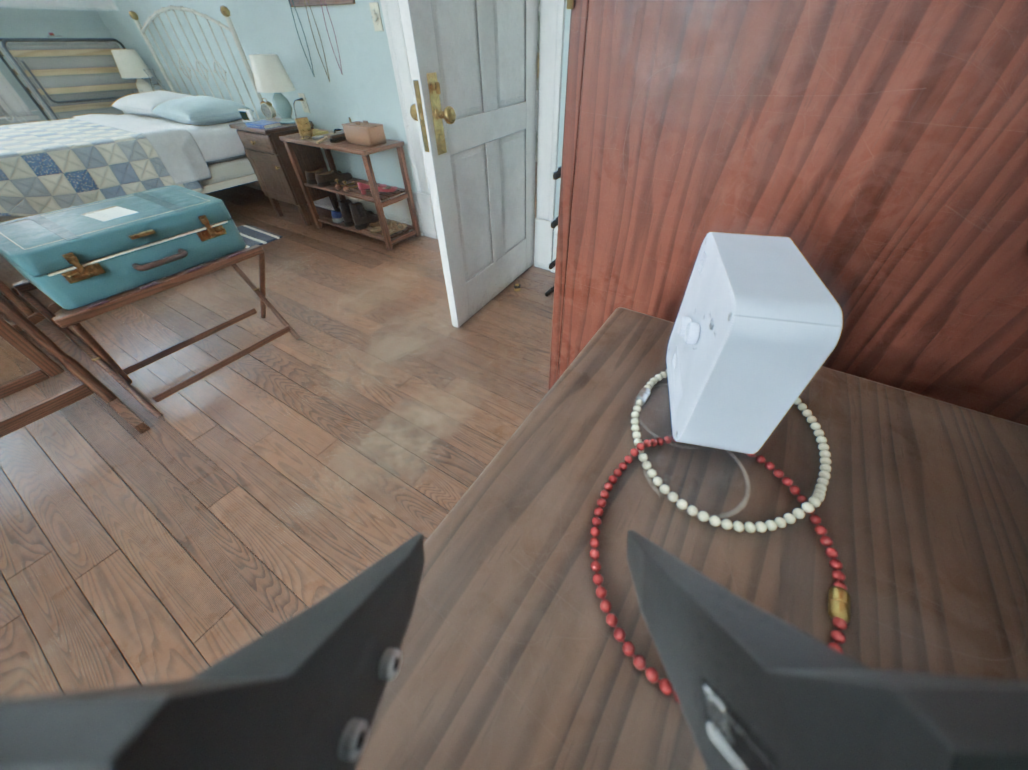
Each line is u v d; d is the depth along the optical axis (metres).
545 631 0.180
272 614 0.996
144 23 3.084
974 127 0.260
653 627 0.097
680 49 0.316
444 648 0.176
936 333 0.335
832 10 0.263
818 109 0.294
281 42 2.549
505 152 1.793
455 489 1.261
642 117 0.358
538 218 2.248
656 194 0.391
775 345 0.182
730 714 0.068
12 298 1.909
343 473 1.312
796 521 0.219
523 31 1.623
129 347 1.862
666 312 0.463
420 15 1.170
